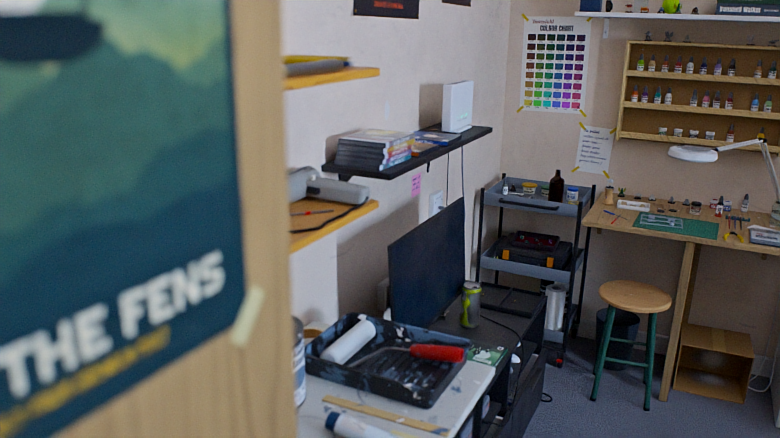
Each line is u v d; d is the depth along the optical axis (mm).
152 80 376
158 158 390
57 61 319
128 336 390
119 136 361
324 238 1705
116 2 345
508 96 2973
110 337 377
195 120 414
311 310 1701
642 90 2696
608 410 2525
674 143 2695
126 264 380
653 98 2685
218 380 477
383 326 1564
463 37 2394
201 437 469
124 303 383
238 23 437
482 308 2262
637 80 2695
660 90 2638
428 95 2181
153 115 381
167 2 377
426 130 2141
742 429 2406
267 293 518
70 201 339
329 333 1512
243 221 475
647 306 2401
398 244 1677
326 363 1370
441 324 2140
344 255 1819
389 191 2020
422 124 2173
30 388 333
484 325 2137
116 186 365
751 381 2733
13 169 307
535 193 2935
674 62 2610
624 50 2691
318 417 1271
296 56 1353
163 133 391
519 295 2347
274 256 519
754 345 2771
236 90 446
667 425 2431
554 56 2829
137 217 382
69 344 351
